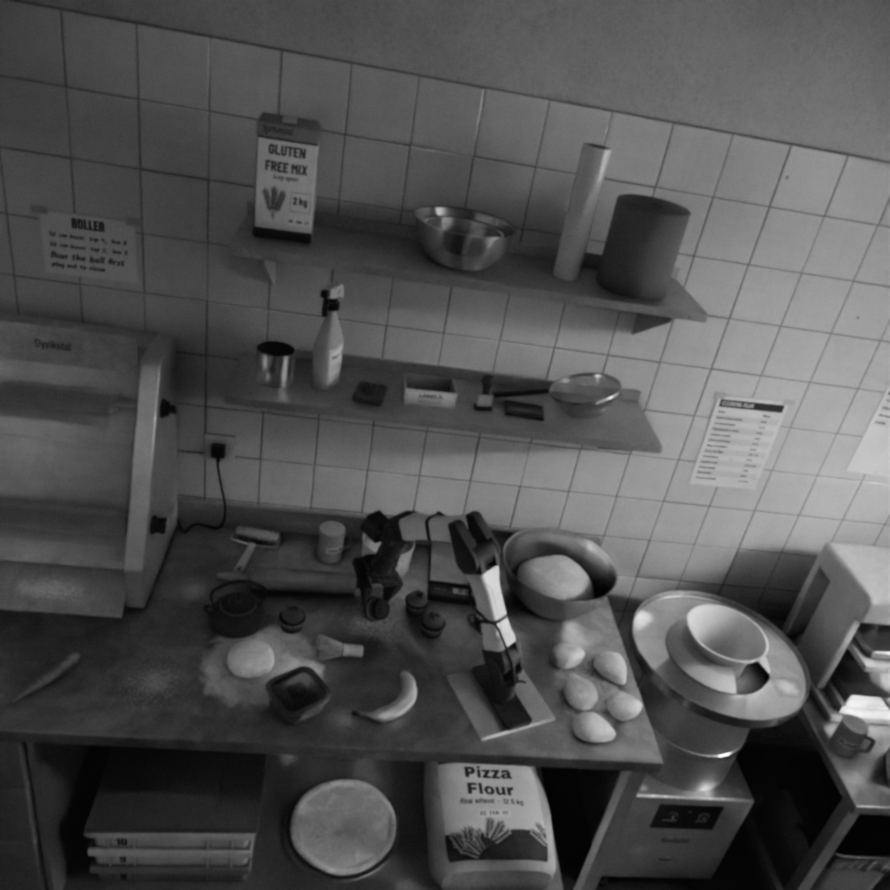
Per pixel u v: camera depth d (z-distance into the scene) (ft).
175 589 6.893
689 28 5.891
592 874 7.054
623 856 8.113
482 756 5.993
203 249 6.418
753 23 5.909
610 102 6.110
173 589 6.889
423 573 7.662
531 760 6.063
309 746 5.783
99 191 6.128
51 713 5.631
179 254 6.423
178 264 6.464
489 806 7.802
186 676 6.116
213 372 6.971
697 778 7.689
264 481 7.585
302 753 5.814
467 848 7.422
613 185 6.421
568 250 6.134
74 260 6.371
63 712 5.655
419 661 6.674
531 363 7.175
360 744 5.865
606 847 6.862
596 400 6.587
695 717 7.333
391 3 5.653
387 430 7.409
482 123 6.100
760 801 9.751
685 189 6.485
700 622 7.709
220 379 7.010
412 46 5.804
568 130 6.177
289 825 7.680
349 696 6.228
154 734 5.632
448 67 5.894
